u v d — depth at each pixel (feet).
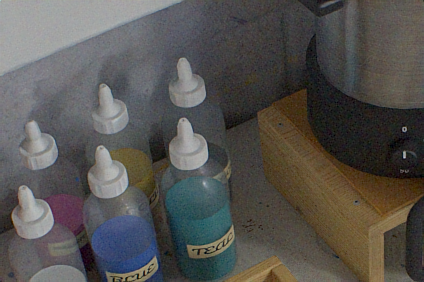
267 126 3.323
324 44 2.957
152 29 3.332
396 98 2.917
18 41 2.548
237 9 3.476
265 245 3.329
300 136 3.264
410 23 2.740
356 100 2.971
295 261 3.280
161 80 3.471
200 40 3.475
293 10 3.637
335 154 3.118
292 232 3.363
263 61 3.676
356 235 3.091
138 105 3.480
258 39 3.607
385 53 2.818
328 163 3.178
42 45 2.594
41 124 3.303
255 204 3.453
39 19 2.546
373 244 3.053
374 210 3.040
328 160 3.172
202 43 3.496
